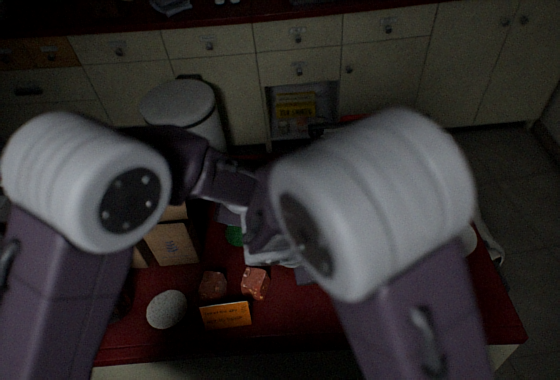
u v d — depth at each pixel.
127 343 0.851
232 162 0.412
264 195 0.301
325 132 0.978
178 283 0.935
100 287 0.319
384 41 2.022
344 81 2.182
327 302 0.875
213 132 1.890
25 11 2.068
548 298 1.806
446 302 0.224
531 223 2.071
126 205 0.291
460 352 0.236
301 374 0.959
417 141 0.203
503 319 0.827
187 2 1.971
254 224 0.337
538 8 1.941
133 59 2.056
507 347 0.848
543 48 2.094
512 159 2.374
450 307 0.226
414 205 0.193
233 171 0.410
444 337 0.228
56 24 1.952
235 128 2.401
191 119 1.752
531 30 2.019
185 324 0.867
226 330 0.851
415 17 1.940
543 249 1.968
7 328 0.302
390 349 0.222
